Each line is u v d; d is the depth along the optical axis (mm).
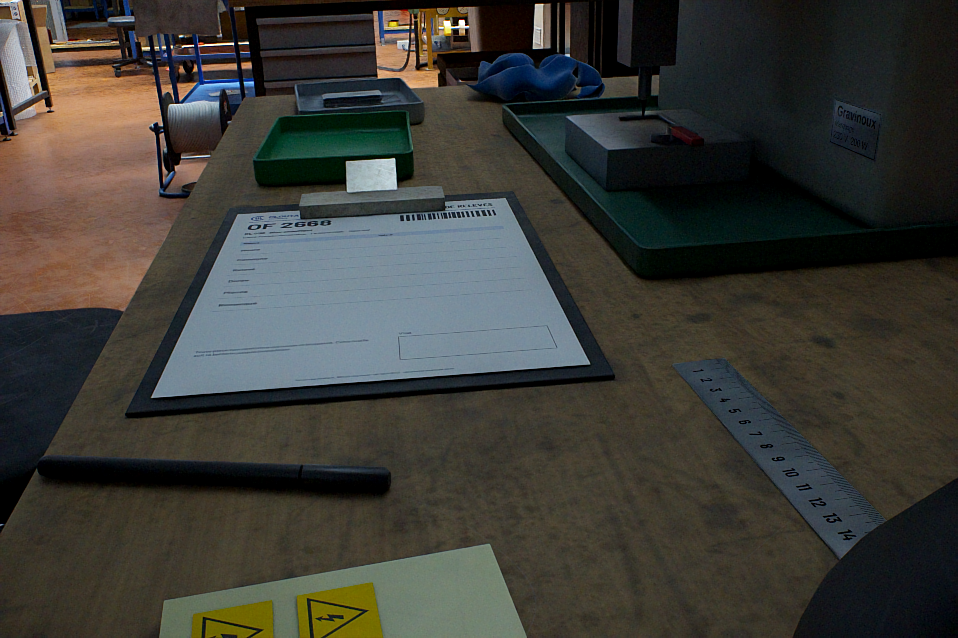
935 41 530
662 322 483
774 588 288
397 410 403
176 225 673
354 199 672
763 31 711
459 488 345
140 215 3671
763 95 721
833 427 378
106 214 3700
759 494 336
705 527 318
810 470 347
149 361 457
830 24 612
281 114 1078
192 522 330
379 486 339
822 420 384
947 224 554
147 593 295
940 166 564
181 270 582
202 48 7351
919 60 534
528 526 322
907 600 87
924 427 376
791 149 683
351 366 436
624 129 753
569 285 537
